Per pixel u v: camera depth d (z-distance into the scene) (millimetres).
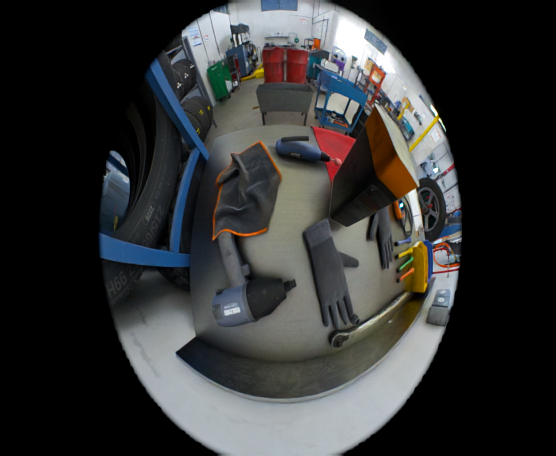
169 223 258
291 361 187
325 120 1298
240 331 203
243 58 1422
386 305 197
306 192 262
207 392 70
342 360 150
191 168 287
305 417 57
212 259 235
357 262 213
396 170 56
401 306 184
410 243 228
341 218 204
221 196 261
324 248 201
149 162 156
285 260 234
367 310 202
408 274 192
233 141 303
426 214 372
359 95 699
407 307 157
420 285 139
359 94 686
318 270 204
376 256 229
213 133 1530
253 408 75
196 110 796
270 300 164
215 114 1702
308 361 180
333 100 1782
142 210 115
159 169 163
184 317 277
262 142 296
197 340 179
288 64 1239
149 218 142
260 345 197
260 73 1996
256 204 253
